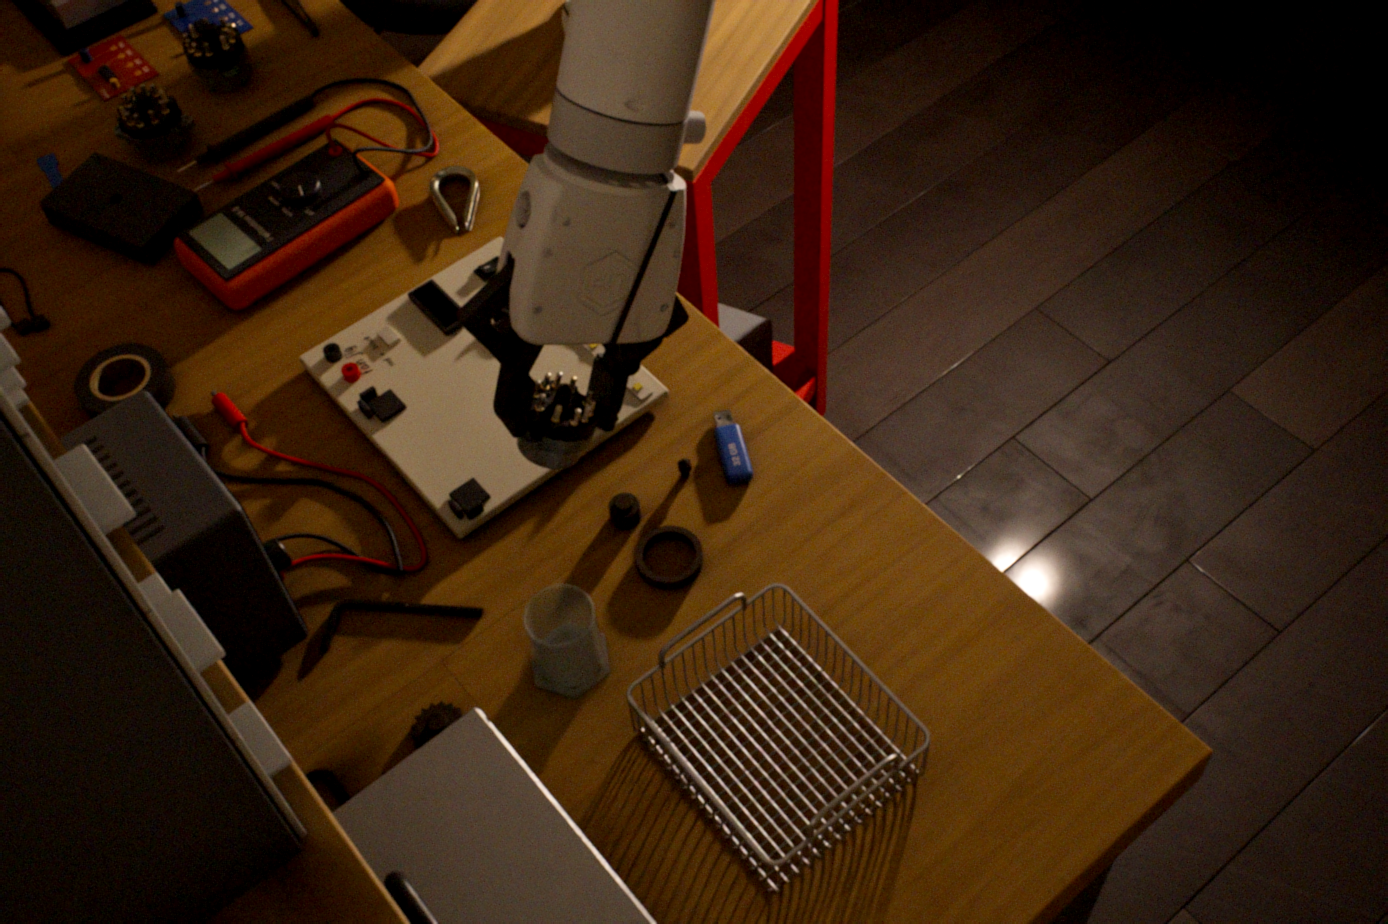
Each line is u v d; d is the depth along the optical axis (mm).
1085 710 851
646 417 998
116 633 351
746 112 1383
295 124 1199
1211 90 2427
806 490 954
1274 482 1964
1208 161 2330
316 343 1056
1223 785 1719
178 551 782
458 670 890
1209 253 2215
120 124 1158
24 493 307
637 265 844
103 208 1118
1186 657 1818
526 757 853
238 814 432
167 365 1033
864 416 2070
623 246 830
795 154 1655
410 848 681
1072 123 2402
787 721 857
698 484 962
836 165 2379
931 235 2272
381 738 866
